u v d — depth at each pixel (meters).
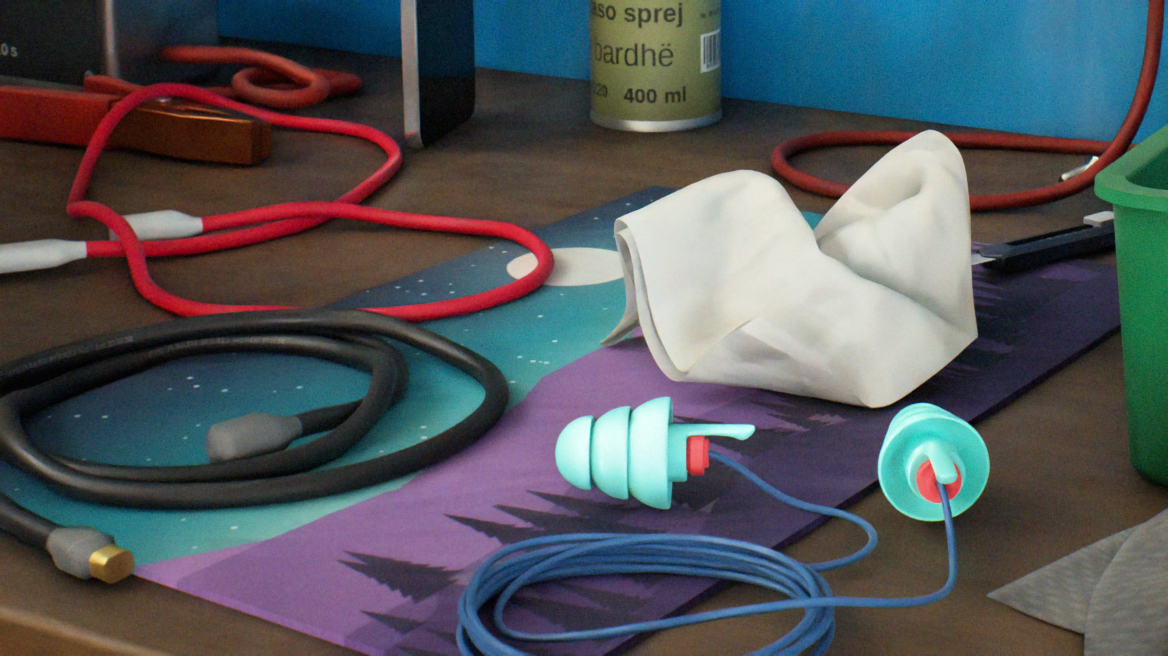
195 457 0.650
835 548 0.595
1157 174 0.654
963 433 0.612
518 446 0.659
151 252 0.847
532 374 0.720
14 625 0.556
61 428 0.672
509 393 0.703
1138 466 0.636
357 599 0.558
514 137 1.048
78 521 0.604
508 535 0.596
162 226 0.861
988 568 0.583
